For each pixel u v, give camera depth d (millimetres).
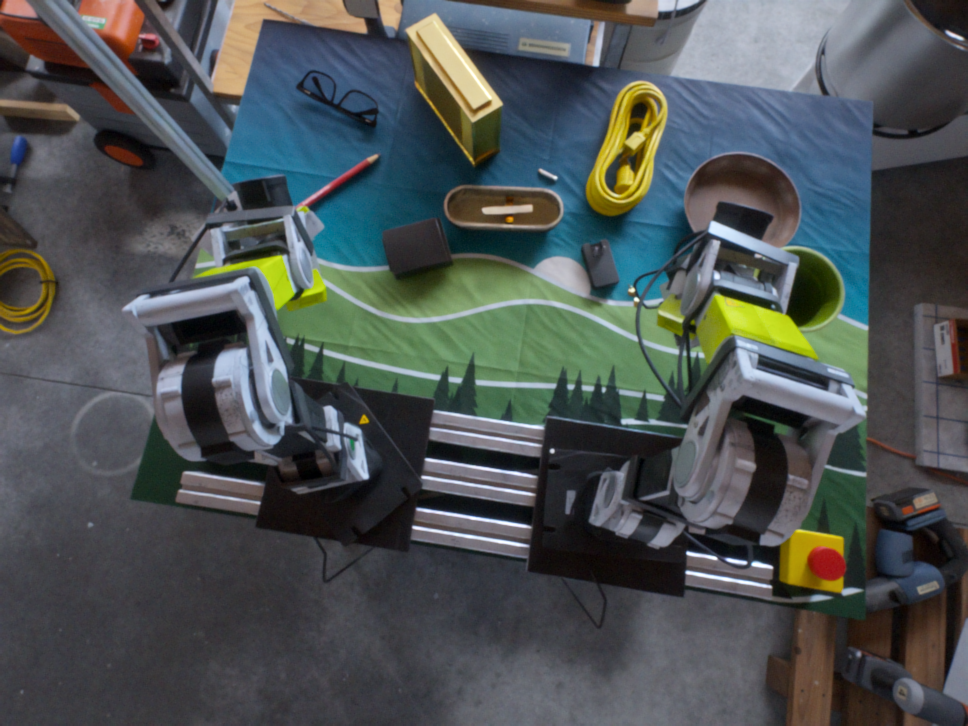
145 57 1254
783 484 339
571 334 783
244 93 859
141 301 359
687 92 863
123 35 1228
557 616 1413
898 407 1528
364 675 1383
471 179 831
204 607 1414
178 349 409
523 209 800
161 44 1261
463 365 773
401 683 1379
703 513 353
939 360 1513
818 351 779
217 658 1390
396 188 828
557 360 775
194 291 360
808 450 367
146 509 1462
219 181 751
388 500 681
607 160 801
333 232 813
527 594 1423
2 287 1586
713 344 420
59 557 1437
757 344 364
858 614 709
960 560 1285
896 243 1627
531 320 787
